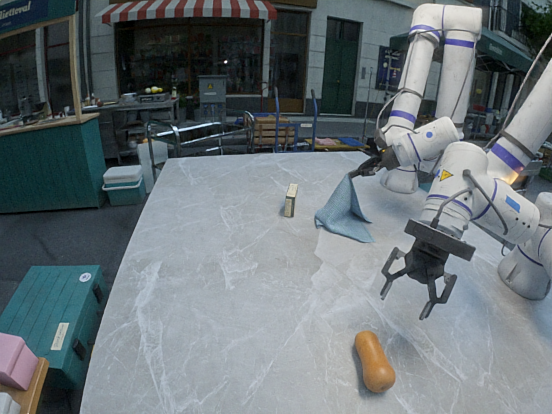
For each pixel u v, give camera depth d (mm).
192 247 750
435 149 698
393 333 505
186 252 726
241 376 408
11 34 1291
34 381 298
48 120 1932
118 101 3381
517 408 290
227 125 2487
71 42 1560
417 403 352
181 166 1369
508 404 304
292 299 596
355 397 376
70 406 655
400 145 730
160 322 496
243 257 729
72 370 478
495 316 518
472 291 608
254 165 1432
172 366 407
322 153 1714
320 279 664
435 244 387
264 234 841
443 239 382
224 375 406
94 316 693
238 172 1325
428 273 431
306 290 626
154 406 327
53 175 1960
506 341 443
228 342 475
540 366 357
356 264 724
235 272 670
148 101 3166
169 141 1873
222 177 1255
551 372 332
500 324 492
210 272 661
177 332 480
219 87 4269
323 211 910
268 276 665
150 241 755
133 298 543
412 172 1170
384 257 755
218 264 693
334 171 1413
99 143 2301
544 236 491
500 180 483
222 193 1095
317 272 689
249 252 752
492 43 2617
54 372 433
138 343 437
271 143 3503
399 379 403
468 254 359
